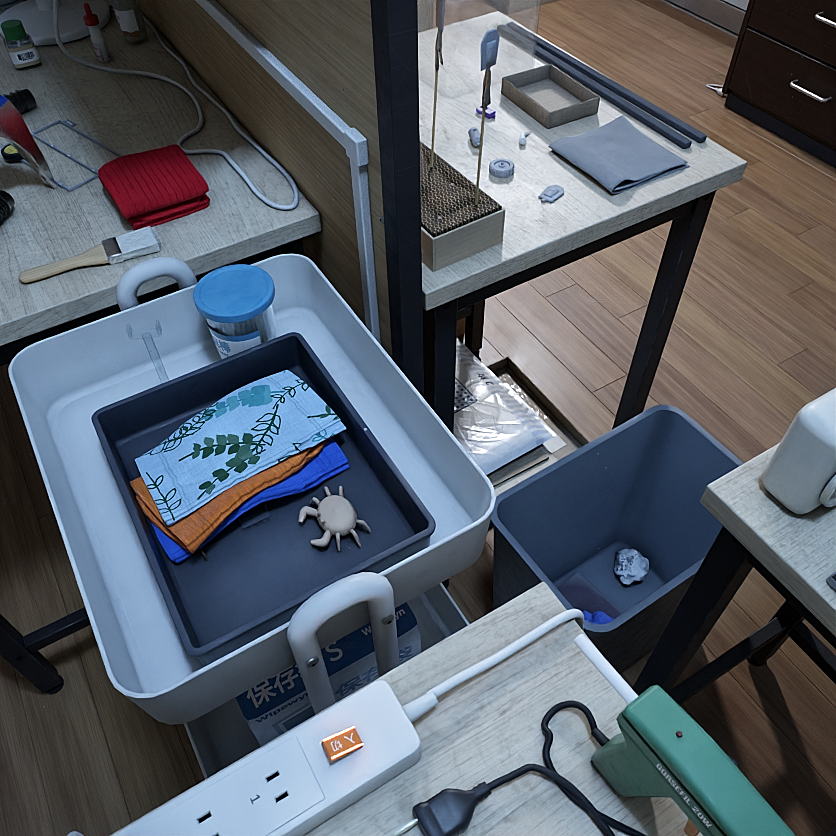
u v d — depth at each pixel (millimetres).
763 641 1091
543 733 471
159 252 794
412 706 465
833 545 554
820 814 1082
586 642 414
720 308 1782
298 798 425
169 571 607
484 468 1212
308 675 530
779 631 1101
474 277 767
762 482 581
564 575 1329
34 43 1115
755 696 1193
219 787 430
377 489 657
